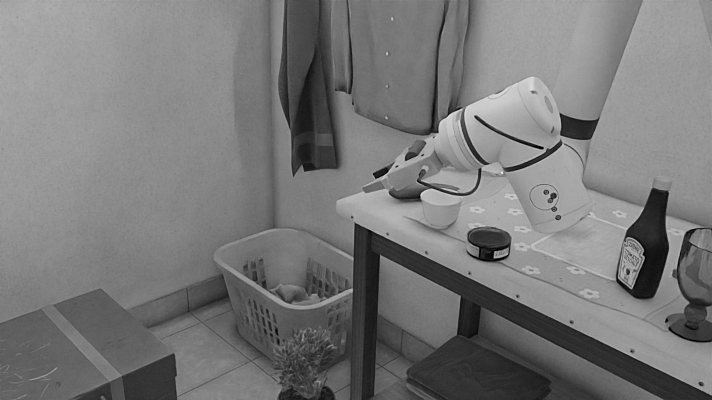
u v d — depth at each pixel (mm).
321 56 2310
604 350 1217
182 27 2243
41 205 2112
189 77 2316
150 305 2486
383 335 2445
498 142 1086
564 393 1830
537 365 1982
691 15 1435
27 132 2016
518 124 1060
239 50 2415
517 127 1063
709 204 1509
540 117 1045
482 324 2096
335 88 2197
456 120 1119
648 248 1183
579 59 1130
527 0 1700
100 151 2186
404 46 1944
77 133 2118
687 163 1521
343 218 2452
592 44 1111
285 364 1900
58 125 2071
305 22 2144
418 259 1502
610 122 1626
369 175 2291
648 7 1494
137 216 2348
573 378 1901
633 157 1608
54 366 1794
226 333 2496
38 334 1918
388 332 2420
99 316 2005
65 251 2212
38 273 2174
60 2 1965
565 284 1267
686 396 1126
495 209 1560
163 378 1860
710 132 1468
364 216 1540
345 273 2416
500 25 1775
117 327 1958
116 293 2387
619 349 1151
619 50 1117
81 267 2267
